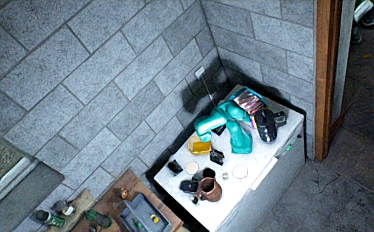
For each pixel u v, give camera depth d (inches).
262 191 83.29
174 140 98.29
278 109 83.18
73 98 65.40
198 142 85.74
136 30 69.06
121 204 81.63
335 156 103.09
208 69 94.22
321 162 103.60
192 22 80.40
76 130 69.60
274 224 97.27
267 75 83.36
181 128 98.05
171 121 92.79
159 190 105.00
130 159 87.22
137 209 78.83
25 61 55.11
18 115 58.60
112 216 80.44
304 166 104.78
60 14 55.80
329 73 68.58
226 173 76.70
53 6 54.34
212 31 86.40
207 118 68.31
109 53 66.76
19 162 75.69
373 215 89.21
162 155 97.26
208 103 102.52
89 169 77.79
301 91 77.47
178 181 80.98
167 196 110.51
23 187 74.10
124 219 77.81
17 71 54.90
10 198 73.46
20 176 75.37
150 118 85.51
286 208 98.83
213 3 75.48
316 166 103.35
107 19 62.81
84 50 62.26
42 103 60.99
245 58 84.83
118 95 73.72
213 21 81.88
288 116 80.83
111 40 65.69
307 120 86.56
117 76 71.09
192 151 84.11
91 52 63.56
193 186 76.84
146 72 76.80
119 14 64.26
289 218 96.75
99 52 64.91
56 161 69.55
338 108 98.38
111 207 82.18
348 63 123.01
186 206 76.03
